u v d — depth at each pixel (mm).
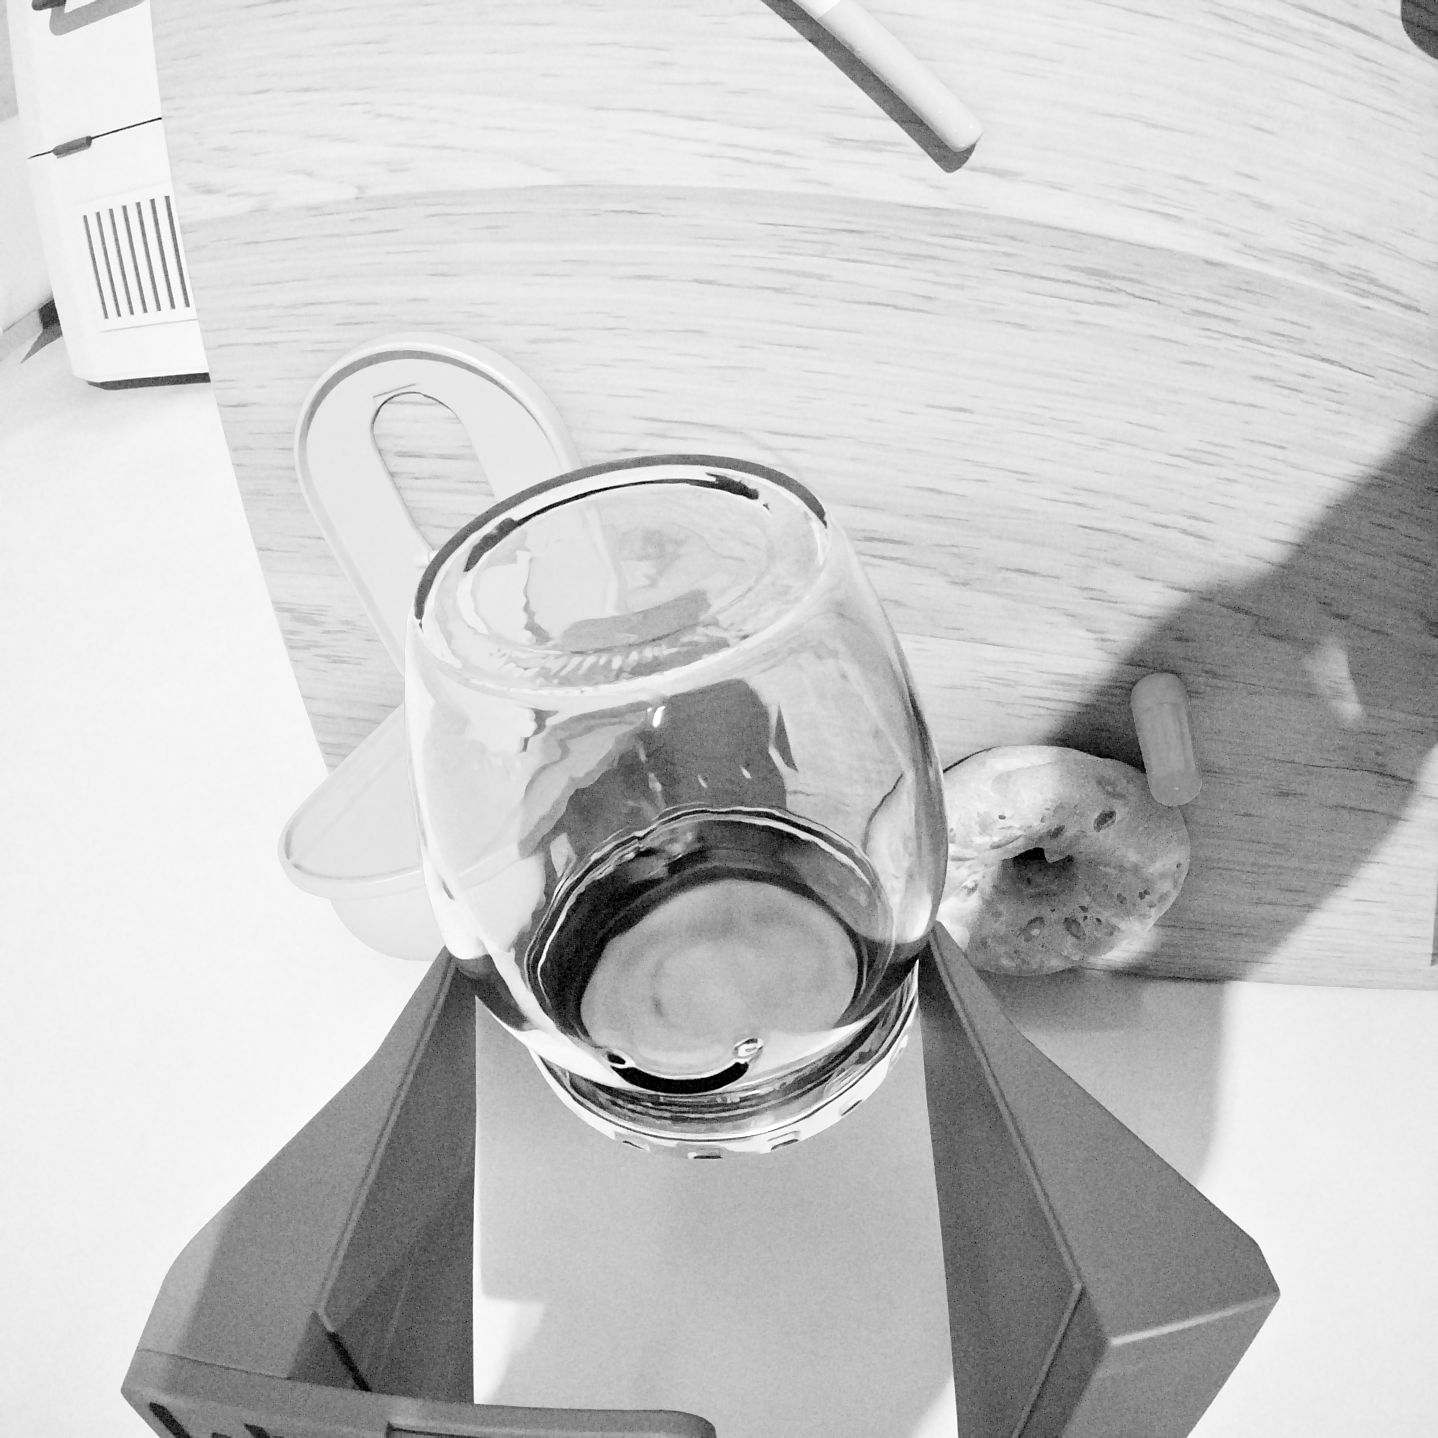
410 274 206
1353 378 176
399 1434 73
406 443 239
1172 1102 301
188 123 180
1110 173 162
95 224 590
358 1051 321
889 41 148
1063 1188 96
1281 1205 268
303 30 163
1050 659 249
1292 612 222
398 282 207
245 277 210
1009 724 267
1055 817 251
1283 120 142
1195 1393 83
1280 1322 238
